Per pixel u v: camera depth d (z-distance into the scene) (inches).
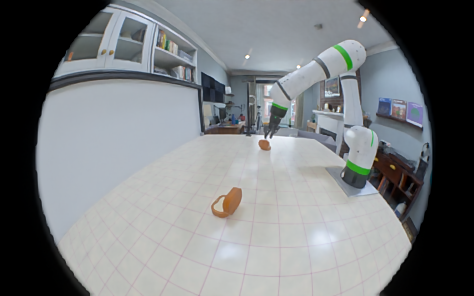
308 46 52.94
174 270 5.74
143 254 6.23
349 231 6.88
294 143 36.41
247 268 6.46
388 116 23.08
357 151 11.83
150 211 11.54
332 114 70.87
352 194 11.28
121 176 16.62
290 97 16.80
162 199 13.88
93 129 9.67
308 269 5.25
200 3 19.31
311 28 30.40
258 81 151.08
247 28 45.04
